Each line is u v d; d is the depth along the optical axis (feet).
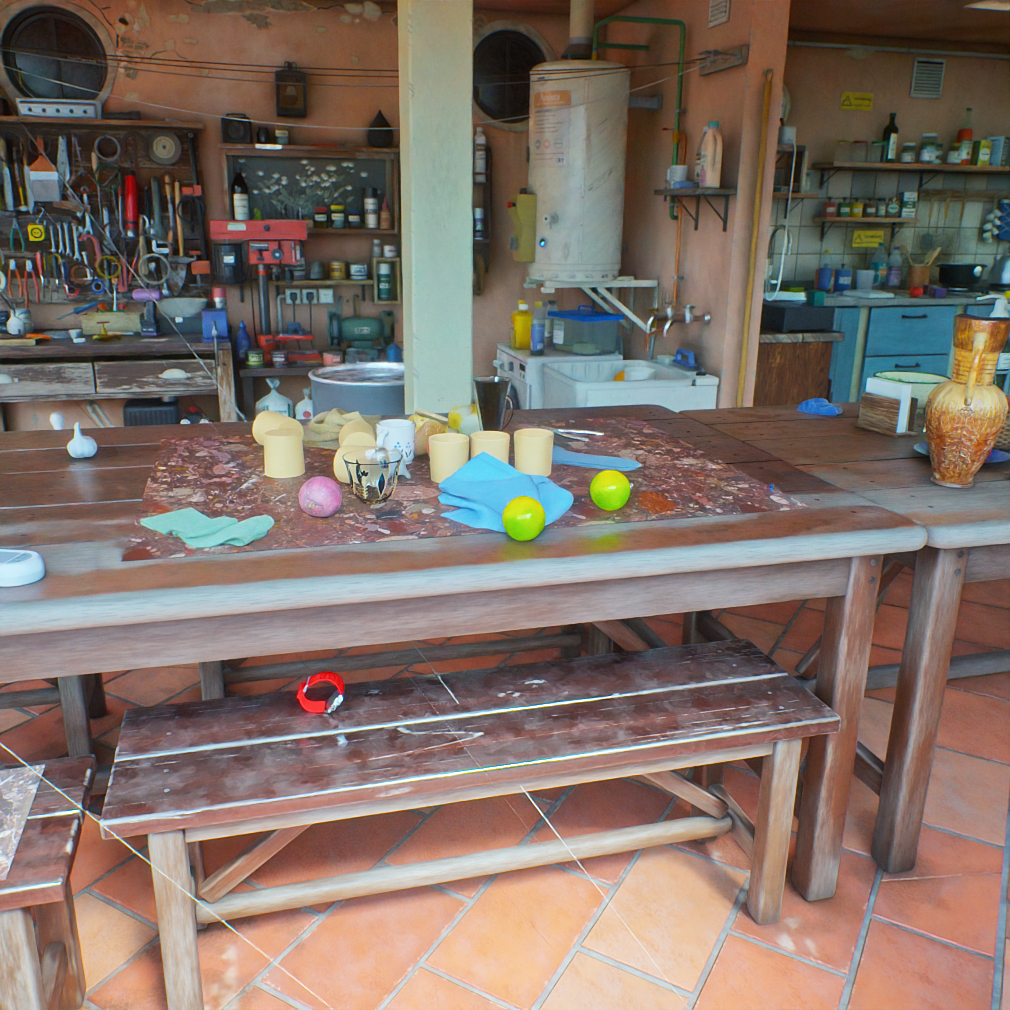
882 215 17.028
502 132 15.157
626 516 5.371
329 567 4.567
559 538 5.013
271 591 4.314
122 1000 5.238
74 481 5.951
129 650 4.406
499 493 5.539
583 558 4.726
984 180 17.677
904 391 7.561
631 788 7.229
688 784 5.928
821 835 5.884
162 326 13.944
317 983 5.371
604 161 12.901
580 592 4.947
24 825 4.388
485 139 14.843
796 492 5.901
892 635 9.933
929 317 16.021
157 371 13.035
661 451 6.859
